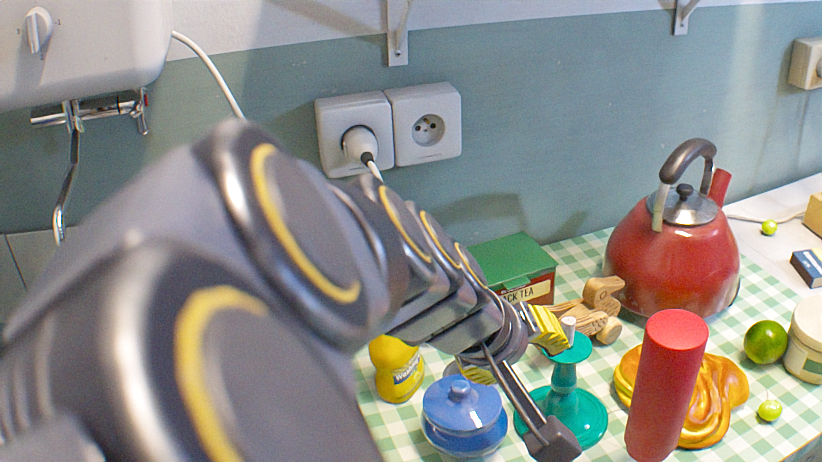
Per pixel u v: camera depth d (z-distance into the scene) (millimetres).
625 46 888
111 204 78
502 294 736
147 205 65
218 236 74
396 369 588
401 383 601
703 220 760
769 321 704
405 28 678
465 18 748
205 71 600
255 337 55
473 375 414
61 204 370
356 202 160
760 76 1064
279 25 631
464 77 775
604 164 945
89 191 550
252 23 614
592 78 878
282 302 83
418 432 574
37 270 512
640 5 877
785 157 1189
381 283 145
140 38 426
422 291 208
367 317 107
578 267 887
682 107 989
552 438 309
